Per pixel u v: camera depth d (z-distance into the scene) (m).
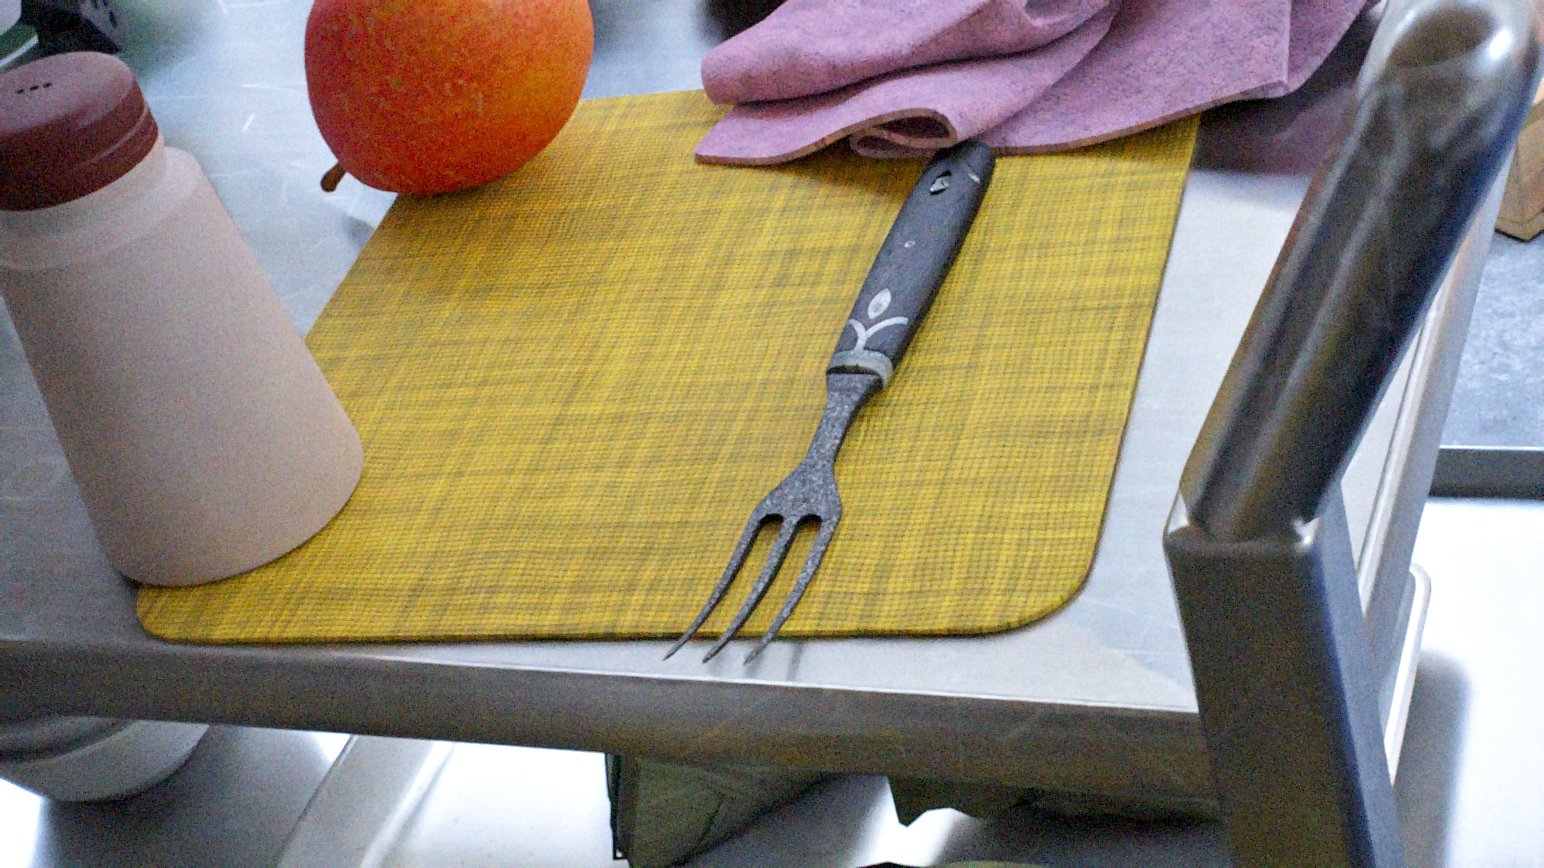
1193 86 0.603
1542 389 1.783
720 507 0.540
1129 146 0.614
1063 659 0.479
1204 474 0.402
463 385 0.603
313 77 0.652
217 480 0.551
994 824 0.882
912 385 0.558
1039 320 0.566
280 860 0.914
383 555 0.557
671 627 0.512
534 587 0.534
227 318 0.542
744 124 0.665
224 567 0.560
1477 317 1.865
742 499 0.540
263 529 0.559
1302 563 0.401
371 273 0.656
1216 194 0.591
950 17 0.636
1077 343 0.555
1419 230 0.357
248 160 0.728
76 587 0.579
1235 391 0.390
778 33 0.675
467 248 0.654
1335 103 0.609
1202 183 0.596
